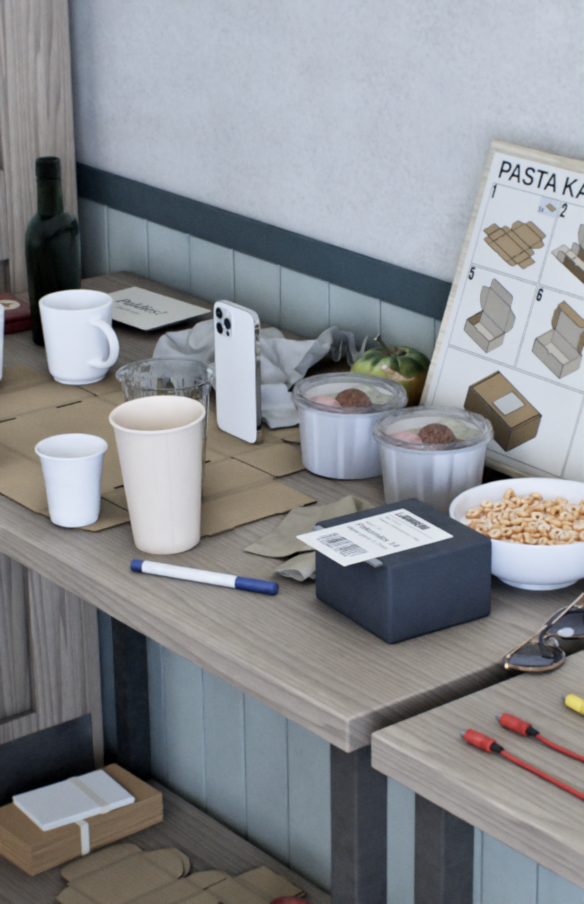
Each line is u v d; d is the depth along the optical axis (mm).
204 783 3206
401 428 2280
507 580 2055
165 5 2845
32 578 3159
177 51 2847
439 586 1962
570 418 2232
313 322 2748
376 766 1809
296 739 2991
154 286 2970
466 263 2361
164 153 2923
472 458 2205
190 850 3064
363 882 1925
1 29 2887
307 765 2985
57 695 3245
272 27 2683
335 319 2712
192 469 2117
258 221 2789
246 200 2805
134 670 3174
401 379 2445
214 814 3202
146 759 3234
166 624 2014
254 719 3062
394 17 2506
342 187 2649
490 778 1733
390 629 1948
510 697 1859
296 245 2732
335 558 1940
